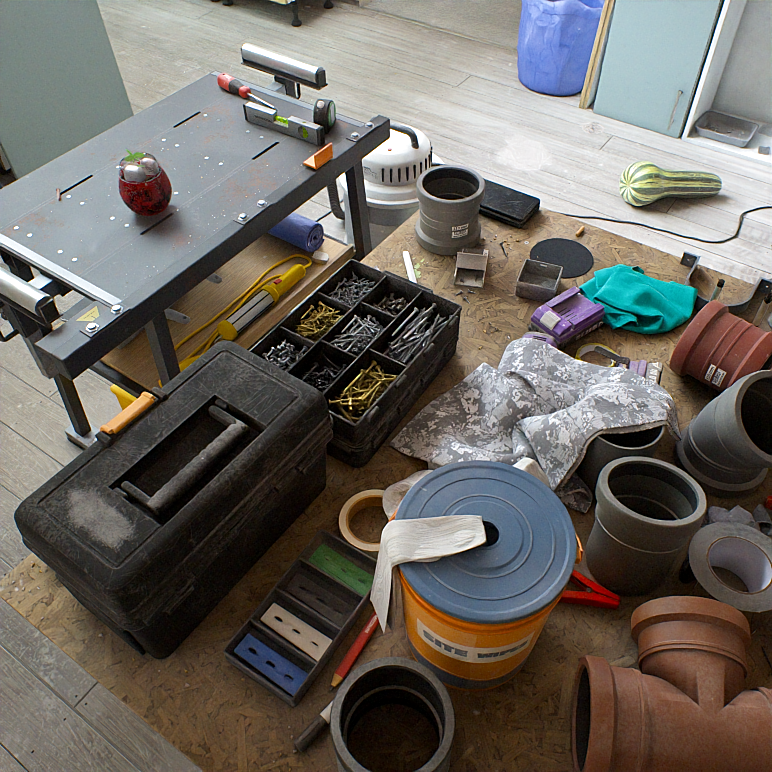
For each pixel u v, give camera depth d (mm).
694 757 763
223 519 882
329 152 1626
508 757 866
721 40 2925
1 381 2307
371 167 2274
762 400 1073
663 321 1314
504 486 833
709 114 3247
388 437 1179
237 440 925
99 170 1671
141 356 1762
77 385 2292
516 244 1502
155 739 1607
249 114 1791
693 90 3054
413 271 1435
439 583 755
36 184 1637
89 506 850
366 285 1291
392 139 2302
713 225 2795
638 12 2969
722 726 770
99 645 960
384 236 2393
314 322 1223
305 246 1972
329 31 3956
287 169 1666
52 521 838
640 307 1335
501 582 755
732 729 768
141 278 1421
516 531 793
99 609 889
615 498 912
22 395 2267
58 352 1261
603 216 2840
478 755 868
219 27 4011
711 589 921
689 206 2877
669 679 816
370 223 2370
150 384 1702
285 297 1895
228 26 4012
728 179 2997
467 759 865
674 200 2905
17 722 1633
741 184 2972
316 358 1185
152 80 3610
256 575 1023
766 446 1098
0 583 1019
